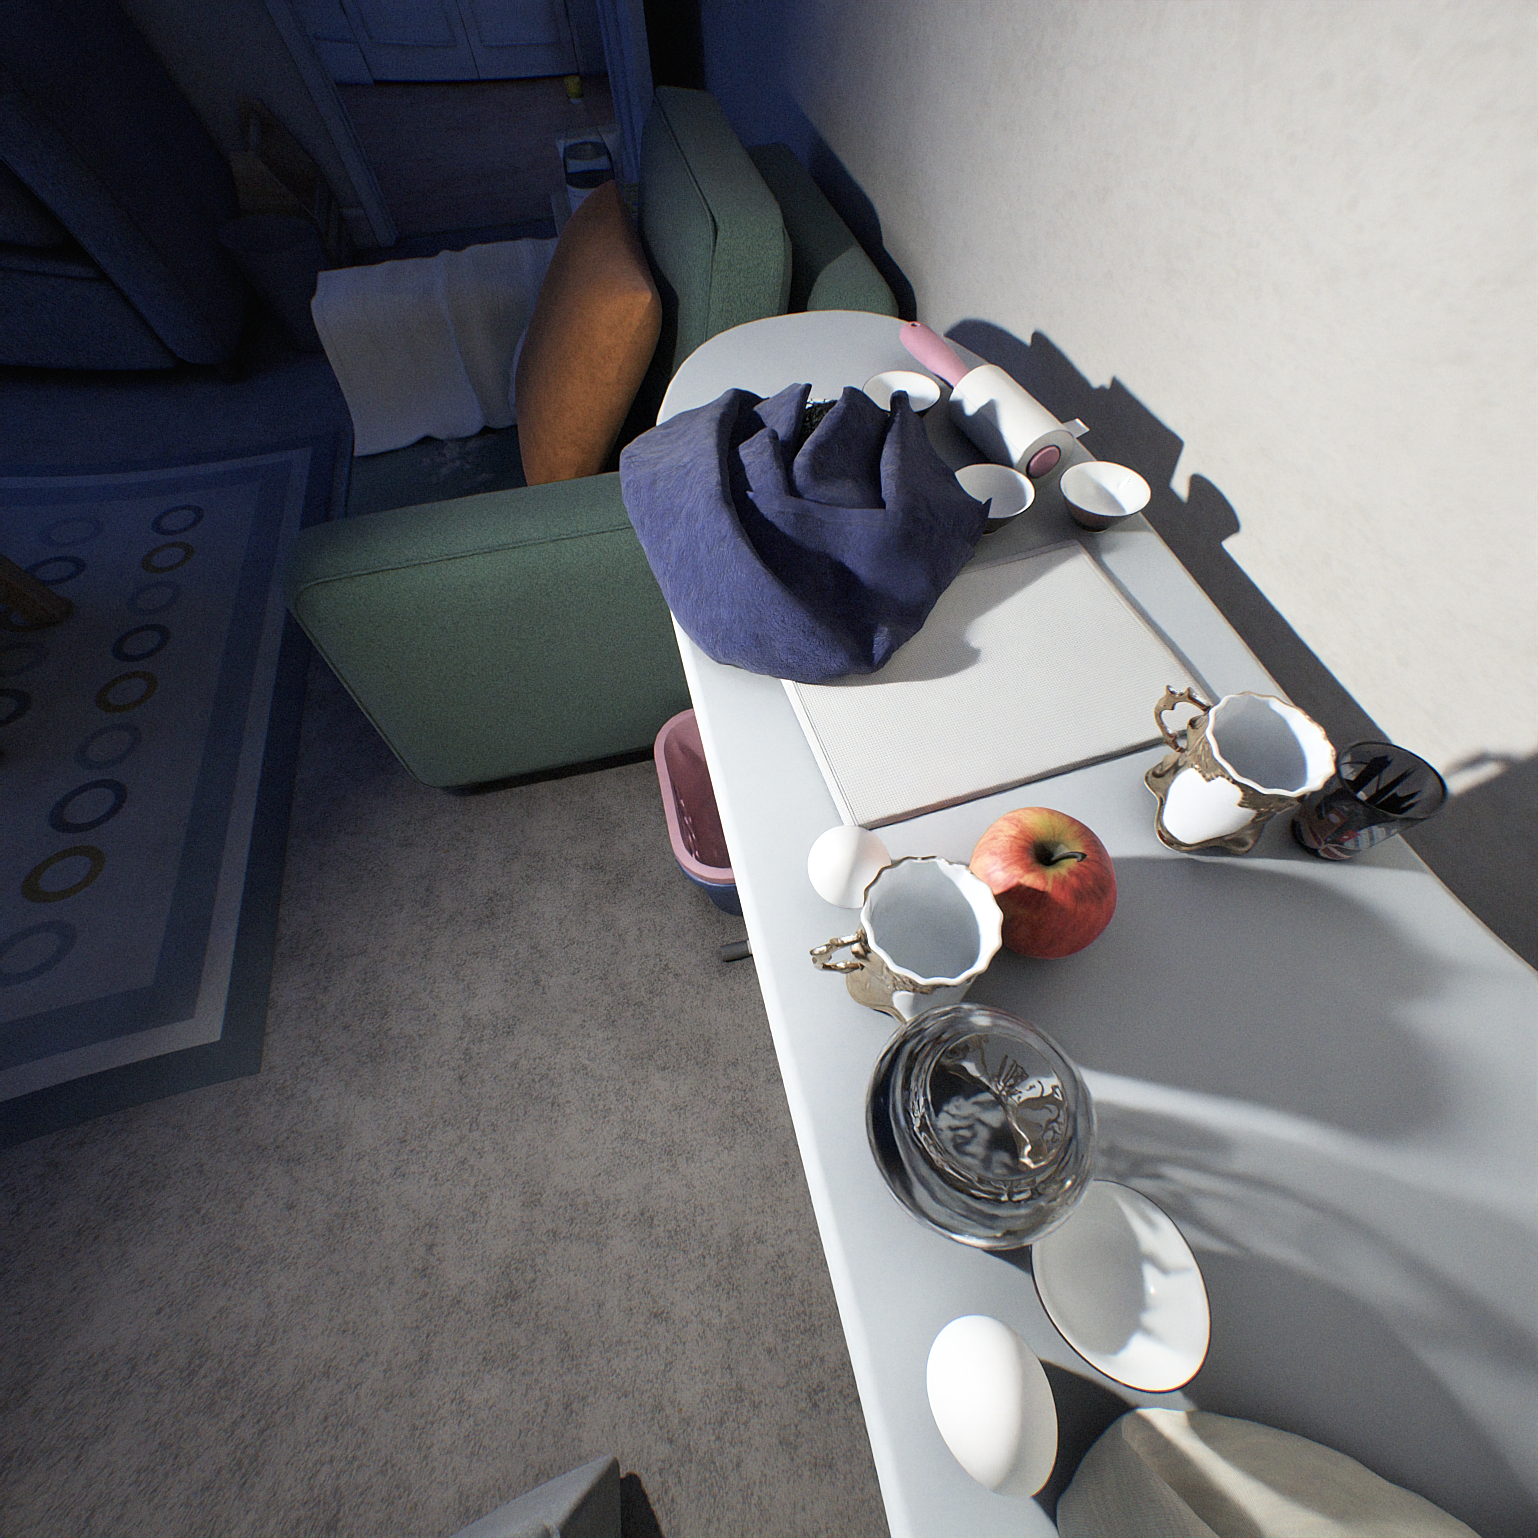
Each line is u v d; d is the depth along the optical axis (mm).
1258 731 416
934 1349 292
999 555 579
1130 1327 308
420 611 1074
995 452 608
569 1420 993
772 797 466
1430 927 409
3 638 1802
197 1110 1217
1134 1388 285
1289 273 511
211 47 2579
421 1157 1167
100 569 1935
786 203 1180
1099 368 714
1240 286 546
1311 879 425
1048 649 520
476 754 1345
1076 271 716
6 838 1502
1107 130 647
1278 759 414
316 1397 1025
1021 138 760
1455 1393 316
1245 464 572
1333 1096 364
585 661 1225
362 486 1394
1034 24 725
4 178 2055
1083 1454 300
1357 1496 292
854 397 548
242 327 2445
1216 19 555
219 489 2109
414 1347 1040
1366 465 483
